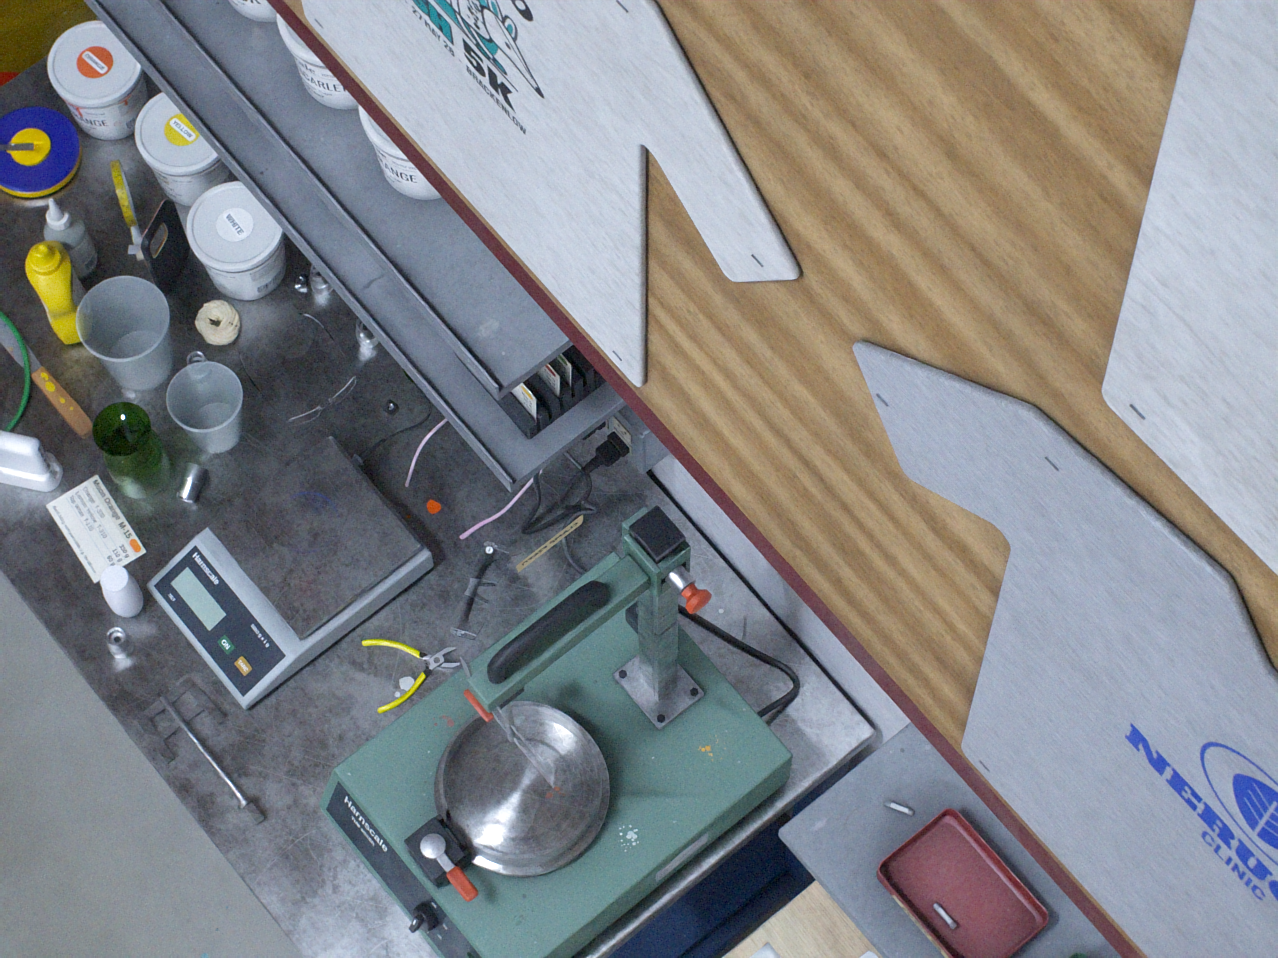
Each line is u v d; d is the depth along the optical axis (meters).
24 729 4.497
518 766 3.364
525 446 3.228
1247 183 1.363
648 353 2.476
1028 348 1.750
